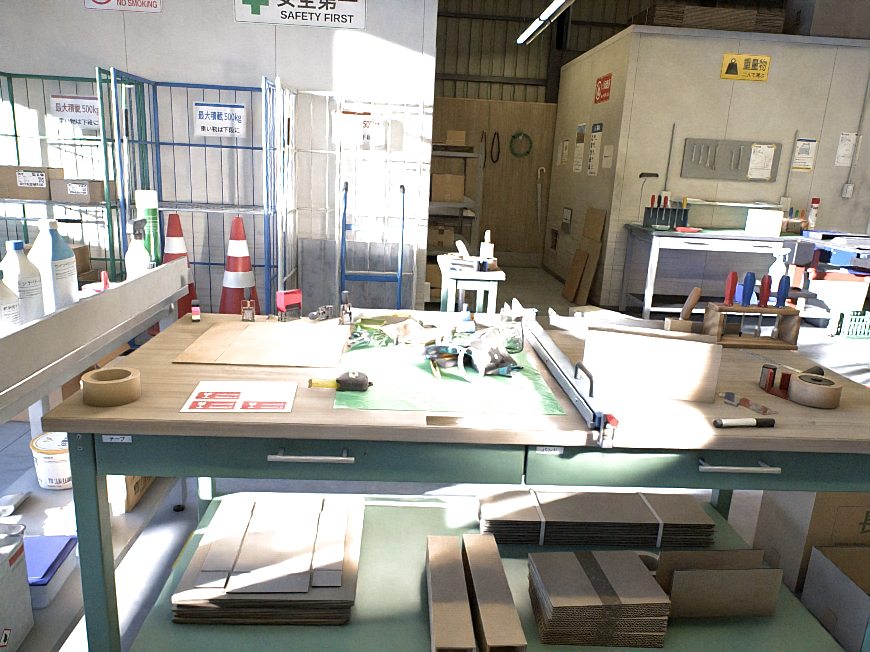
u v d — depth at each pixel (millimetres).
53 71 3917
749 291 1989
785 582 2160
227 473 1306
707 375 1475
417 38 3967
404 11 3925
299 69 3980
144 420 1239
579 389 1429
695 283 6205
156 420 1241
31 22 3844
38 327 1320
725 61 5704
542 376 1618
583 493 2149
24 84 3928
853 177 6020
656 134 5836
